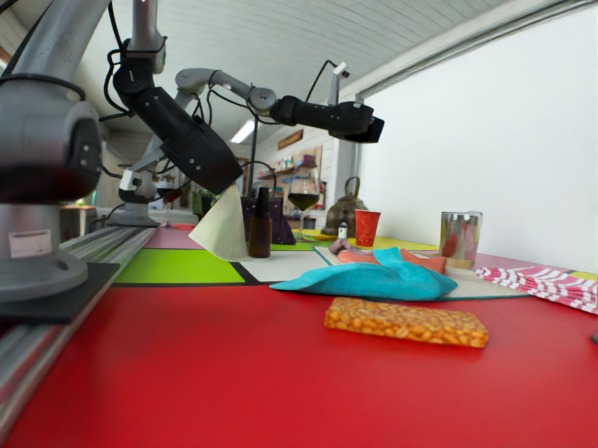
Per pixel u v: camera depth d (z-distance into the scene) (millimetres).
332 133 615
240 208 435
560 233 543
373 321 180
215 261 401
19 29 1170
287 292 276
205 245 395
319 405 105
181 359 131
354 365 141
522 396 100
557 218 551
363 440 84
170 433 79
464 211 826
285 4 1381
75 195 145
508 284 319
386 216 1186
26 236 127
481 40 673
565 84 494
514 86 631
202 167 389
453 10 1213
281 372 130
